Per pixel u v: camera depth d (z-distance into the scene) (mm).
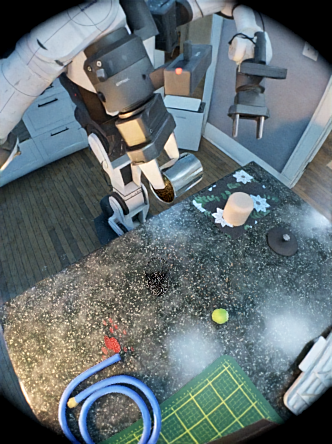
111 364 450
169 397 413
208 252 606
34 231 1718
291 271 570
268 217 675
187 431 372
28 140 1794
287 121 1523
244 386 419
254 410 389
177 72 190
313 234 637
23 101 237
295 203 708
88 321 503
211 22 3204
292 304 519
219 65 1762
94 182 2029
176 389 422
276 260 590
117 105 260
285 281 555
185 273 572
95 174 2091
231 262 589
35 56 190
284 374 429
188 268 579
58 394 410
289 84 1352
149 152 295
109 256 601
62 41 184
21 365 438
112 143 762
